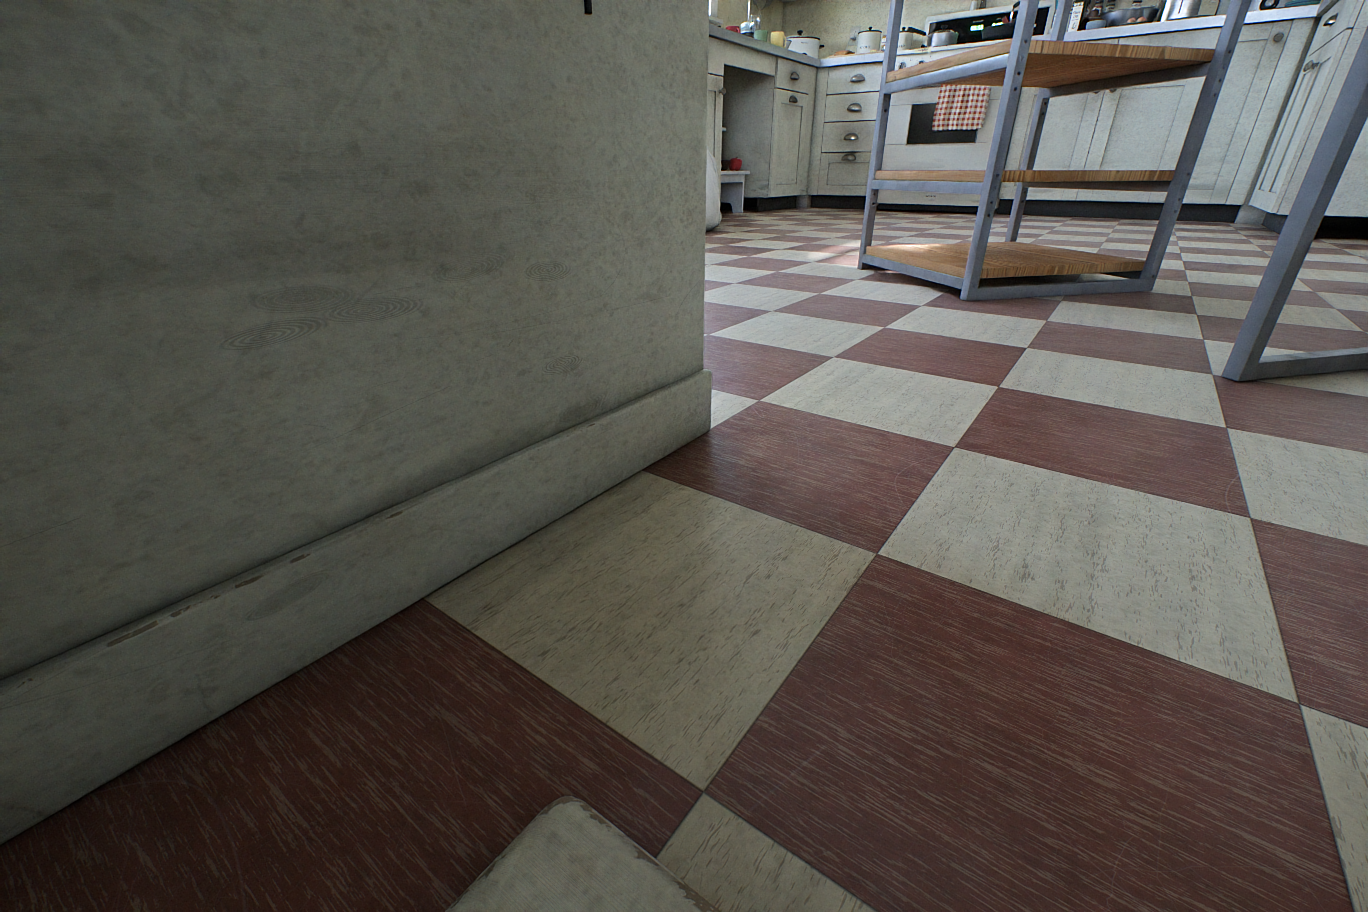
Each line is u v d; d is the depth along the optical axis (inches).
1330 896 9.07
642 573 16.36
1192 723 11.90
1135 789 10.64
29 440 9.12
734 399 28.71
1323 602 15.20
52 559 9.69
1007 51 42.95
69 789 10.29
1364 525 18.47
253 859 9.60
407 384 13.95
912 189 55.21
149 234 9.62
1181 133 117.98
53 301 8.95
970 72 46.66
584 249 17.35
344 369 12.68
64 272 8.96
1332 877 9.31
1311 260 71.21
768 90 141.76
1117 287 52.75
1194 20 111.00
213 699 11.82
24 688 9.48
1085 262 52.71
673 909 7.21
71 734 10.11
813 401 28.44
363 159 11.92
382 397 13.53
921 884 9.24
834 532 18.19
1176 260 71.49
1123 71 51.31
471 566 16.38
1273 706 12.27
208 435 11.00
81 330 9.27
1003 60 43.38
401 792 10.62
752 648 13.79
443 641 14.02
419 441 14.59
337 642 13.69
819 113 157.32
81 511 9.83
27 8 8.04
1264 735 11.65
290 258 11.33
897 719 12.01
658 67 17.87
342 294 12.26
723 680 12.93
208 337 10.61
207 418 10.92
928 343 37.82
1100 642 13.94
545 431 17.98
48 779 10.02
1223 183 116.96
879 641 13.99
